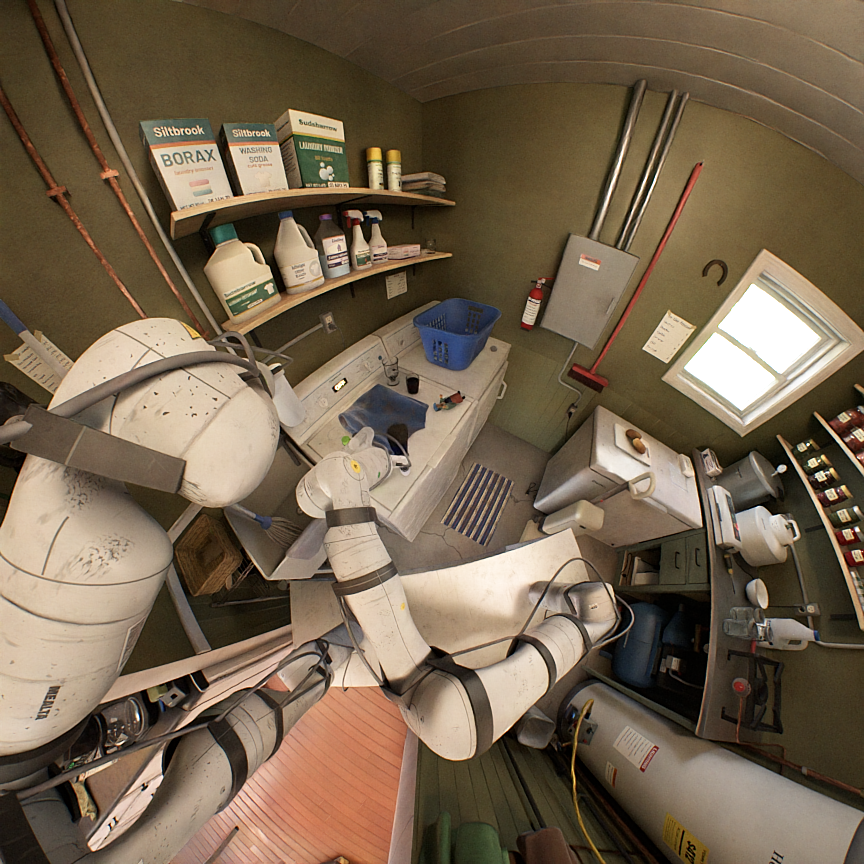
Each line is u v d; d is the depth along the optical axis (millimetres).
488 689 112
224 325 458
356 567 179
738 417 567
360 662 396
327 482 218
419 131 488
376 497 700
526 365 1394
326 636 335
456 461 1301
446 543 1406
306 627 443
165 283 260
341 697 680
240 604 584
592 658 777
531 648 168
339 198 447
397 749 480
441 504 1589
